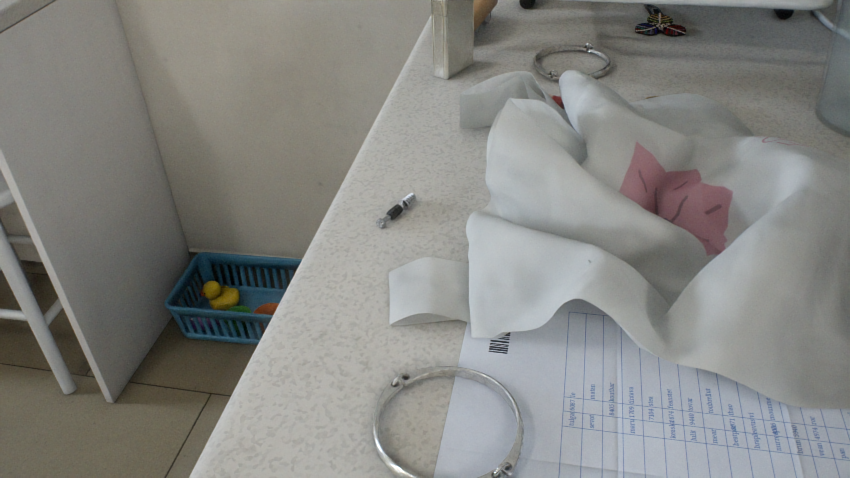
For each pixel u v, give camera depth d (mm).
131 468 1383
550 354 358
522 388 341
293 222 1660
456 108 572
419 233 443
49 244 1277
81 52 1315
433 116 563
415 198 465
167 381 1559
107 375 1483
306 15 1349
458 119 557
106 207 1432
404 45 1348
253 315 1555
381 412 329
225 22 1389
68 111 1295
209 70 1460
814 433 314
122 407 1505
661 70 615
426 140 533
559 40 674
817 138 517
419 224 450
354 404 338
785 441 311
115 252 1475
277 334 377
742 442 312
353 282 408
